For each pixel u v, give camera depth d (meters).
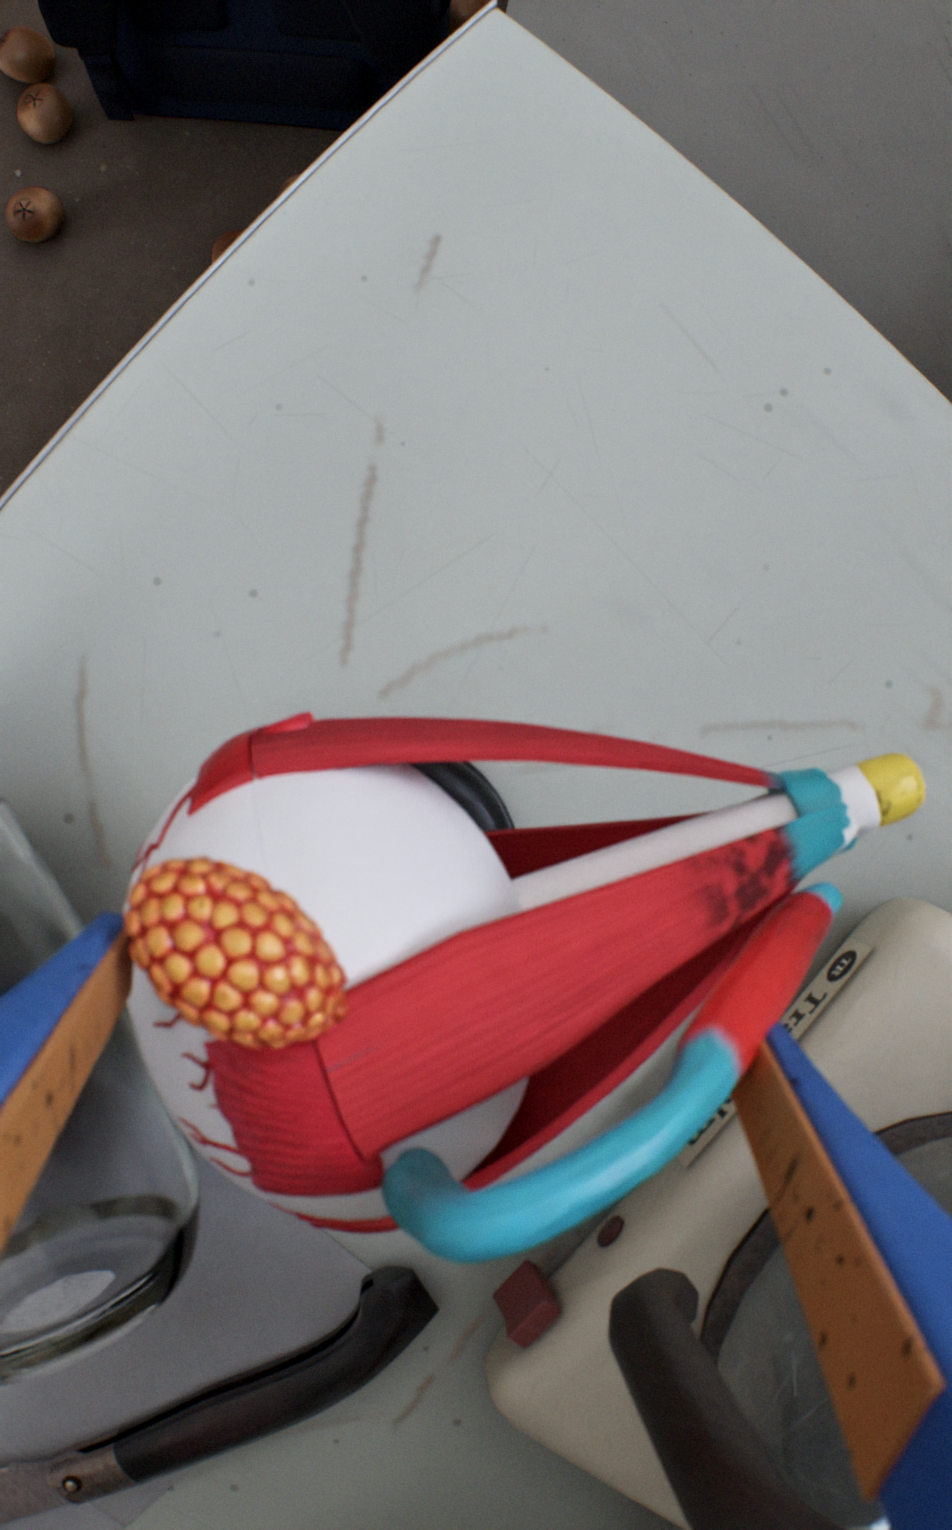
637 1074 0.285
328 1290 0.279
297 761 0.152
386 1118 0.134
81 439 0.266
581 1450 0.248
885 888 0.290
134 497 0.268
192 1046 0.139
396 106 0.270
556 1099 0.178
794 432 0.283
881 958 0.255
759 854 0.157
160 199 0.973
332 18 0.779
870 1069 0.249
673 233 0.278
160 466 0.268
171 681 0.270
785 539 0.284
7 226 0.960
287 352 0.270
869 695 0.287
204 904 0.119
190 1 0.757
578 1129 0.284
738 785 0.285
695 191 0.278
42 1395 0.272
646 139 0.276
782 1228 0.114
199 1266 0.275
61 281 0.967
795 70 0.495
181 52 0.839
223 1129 0.141
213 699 0.272
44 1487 0.263
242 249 0.268
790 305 0.282
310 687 0.274
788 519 0.284
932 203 0.510
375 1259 0.281
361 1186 0.135
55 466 0.265
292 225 0.269
